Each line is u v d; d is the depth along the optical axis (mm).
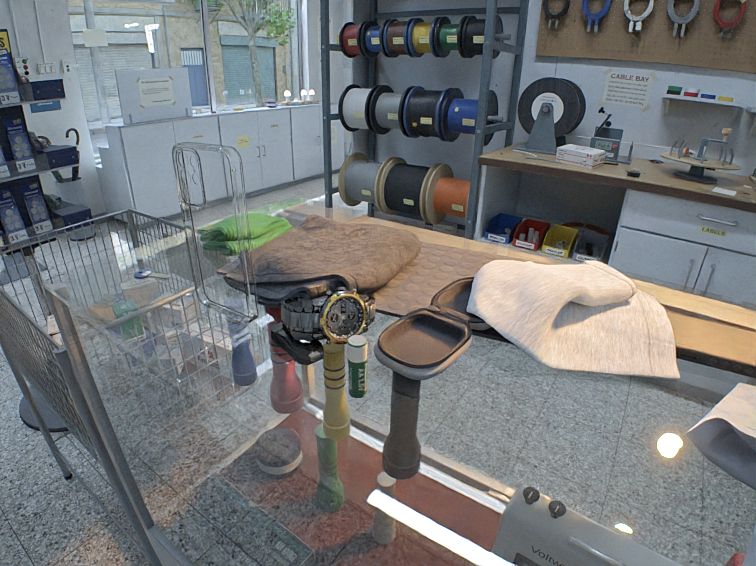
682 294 500
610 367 346
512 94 2161
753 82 1596
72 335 518
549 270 460
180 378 909
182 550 671
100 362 675
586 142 2090
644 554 352
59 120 3099
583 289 394
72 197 3076
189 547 677
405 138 2664
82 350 534
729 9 1529
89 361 546
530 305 377
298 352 356
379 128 2358
